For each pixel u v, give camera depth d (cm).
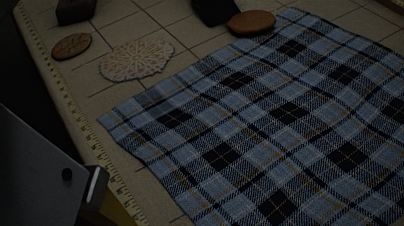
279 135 65.0
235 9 90.6
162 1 101.3
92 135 72.1
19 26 108.3
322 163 59.8
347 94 68.6
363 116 64.6
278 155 62.3
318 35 81.3
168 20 94.5
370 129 62.5
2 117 20.6
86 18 101.5
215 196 59.0
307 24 84.4
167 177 62.6
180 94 75.6
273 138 64.8
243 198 58.0
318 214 54.1
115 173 65.1
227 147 65.1
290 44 80.7
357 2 87.8
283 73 75.0
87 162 68.3
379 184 55.4
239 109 70.5
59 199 23.3
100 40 93.6
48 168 22.8
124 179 64.0
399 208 52.1
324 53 77.1
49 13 108.7
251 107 70.3
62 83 84.5
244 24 85.3
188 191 60.4
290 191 57.4
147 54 85.8
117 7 103.4
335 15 85.5
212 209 57.5
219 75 77.5
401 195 53.4
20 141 21.4
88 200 25.5
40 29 103.2
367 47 76.3
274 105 69.7
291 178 58.9
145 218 58.3
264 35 84.0
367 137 61.5
